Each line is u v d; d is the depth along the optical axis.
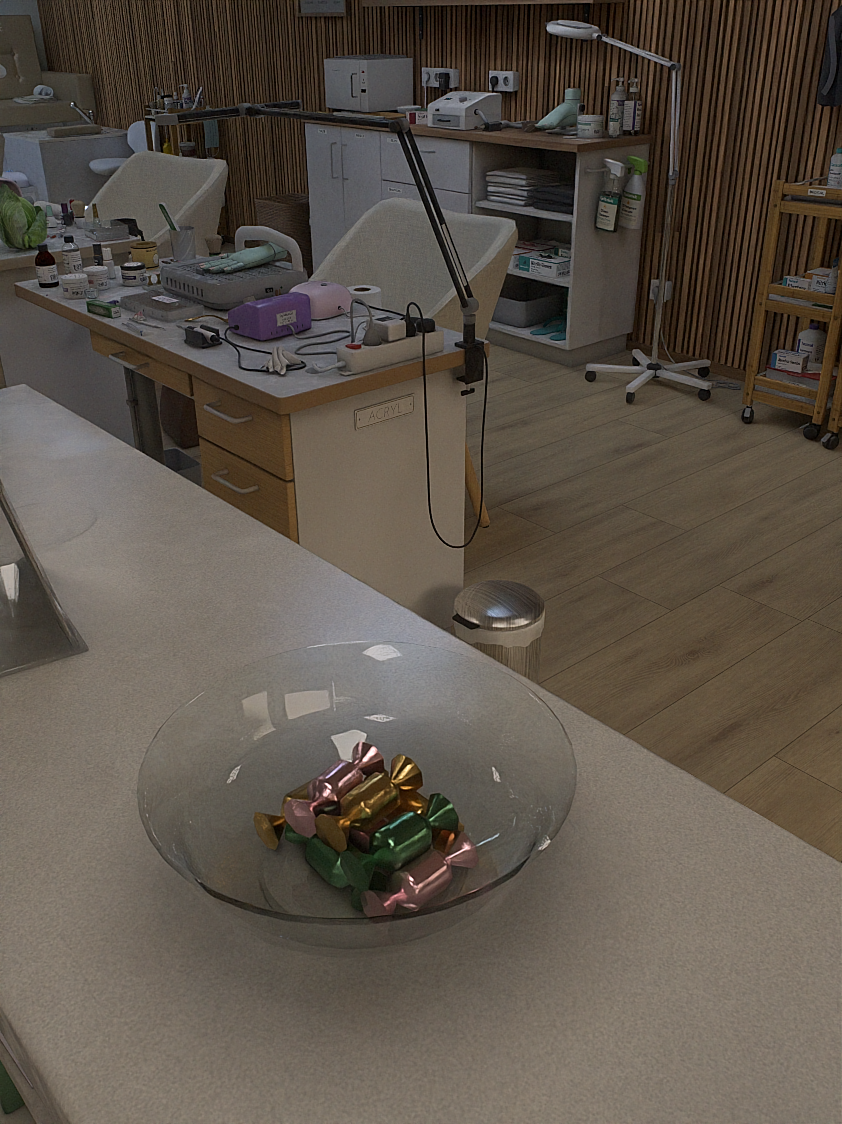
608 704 2.291
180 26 6.547
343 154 5.024
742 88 3.874
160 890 0.372
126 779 0.426
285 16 5.728
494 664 0.498
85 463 0.726
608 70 4.274
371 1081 0.305
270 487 2.002
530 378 4.313
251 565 0.590
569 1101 0.299
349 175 5.040
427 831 0.358
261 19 5.901
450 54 4.905
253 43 6.037
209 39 6.363
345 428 1.994
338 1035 0.319
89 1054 0.314
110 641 0.520
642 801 0.411
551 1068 0.308
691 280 4.293
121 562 0.595
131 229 3.773
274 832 0.376
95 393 3.241
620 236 4.309
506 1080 0.305
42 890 0.373
